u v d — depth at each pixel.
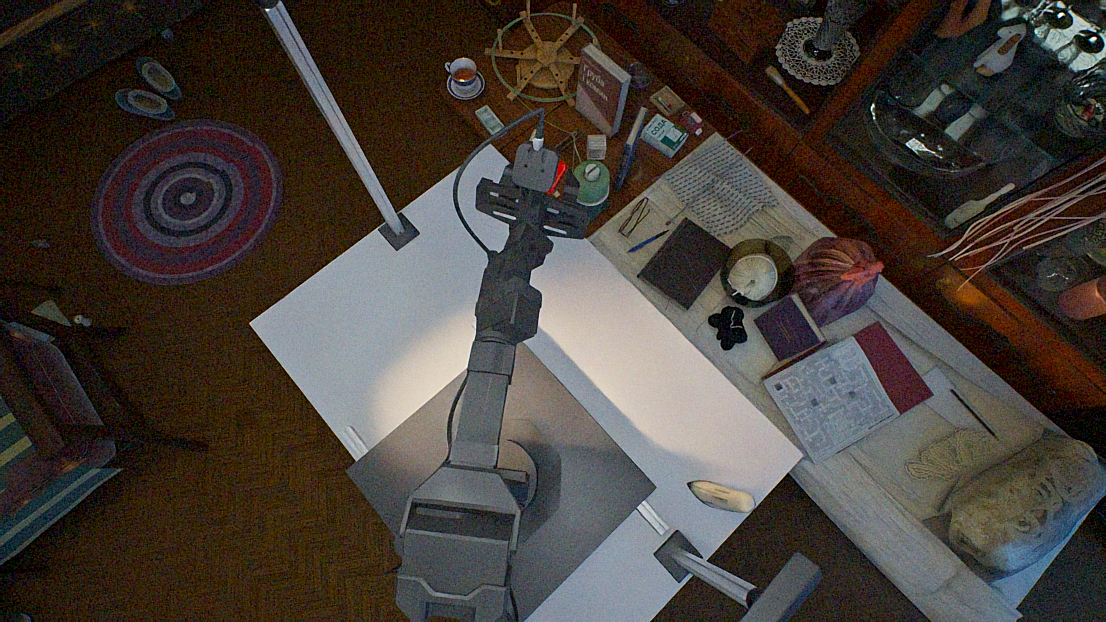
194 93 2.118
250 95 2.120
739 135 1.538
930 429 1.280
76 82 2.123
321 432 1.741
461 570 0.434
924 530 1.185
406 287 0.998
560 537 0.850
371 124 2.091
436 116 2.107
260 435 1.734
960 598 1.143
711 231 1.418
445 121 2.101
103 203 1.960
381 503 0.860
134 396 1.764
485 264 1.015
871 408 1.260
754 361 1.321
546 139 1.501
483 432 0.490
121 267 1.887
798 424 1.243
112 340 1.818
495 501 0.453
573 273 1.013
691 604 1.612
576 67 1.576
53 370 1.412
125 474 1.691
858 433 1.241
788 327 1.218
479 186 0.645
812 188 1.454
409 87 2.145
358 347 0.963
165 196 1.974
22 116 2.072
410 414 0.929
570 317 0.987
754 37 1.365
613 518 0.860
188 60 2.164
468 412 0.499
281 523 1.657
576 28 1.570
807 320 1.147
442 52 2.199
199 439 1.727
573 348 0.969
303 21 2.233
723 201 1.426
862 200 1.354
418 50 2.200
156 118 2.069
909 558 1.178
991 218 1.127
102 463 1.377
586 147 1.496
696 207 1.438
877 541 1.197
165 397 1.765
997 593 1.153
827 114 1.267
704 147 1.500
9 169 2.003
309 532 1.651
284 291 1.881
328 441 1.733
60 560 1.615
